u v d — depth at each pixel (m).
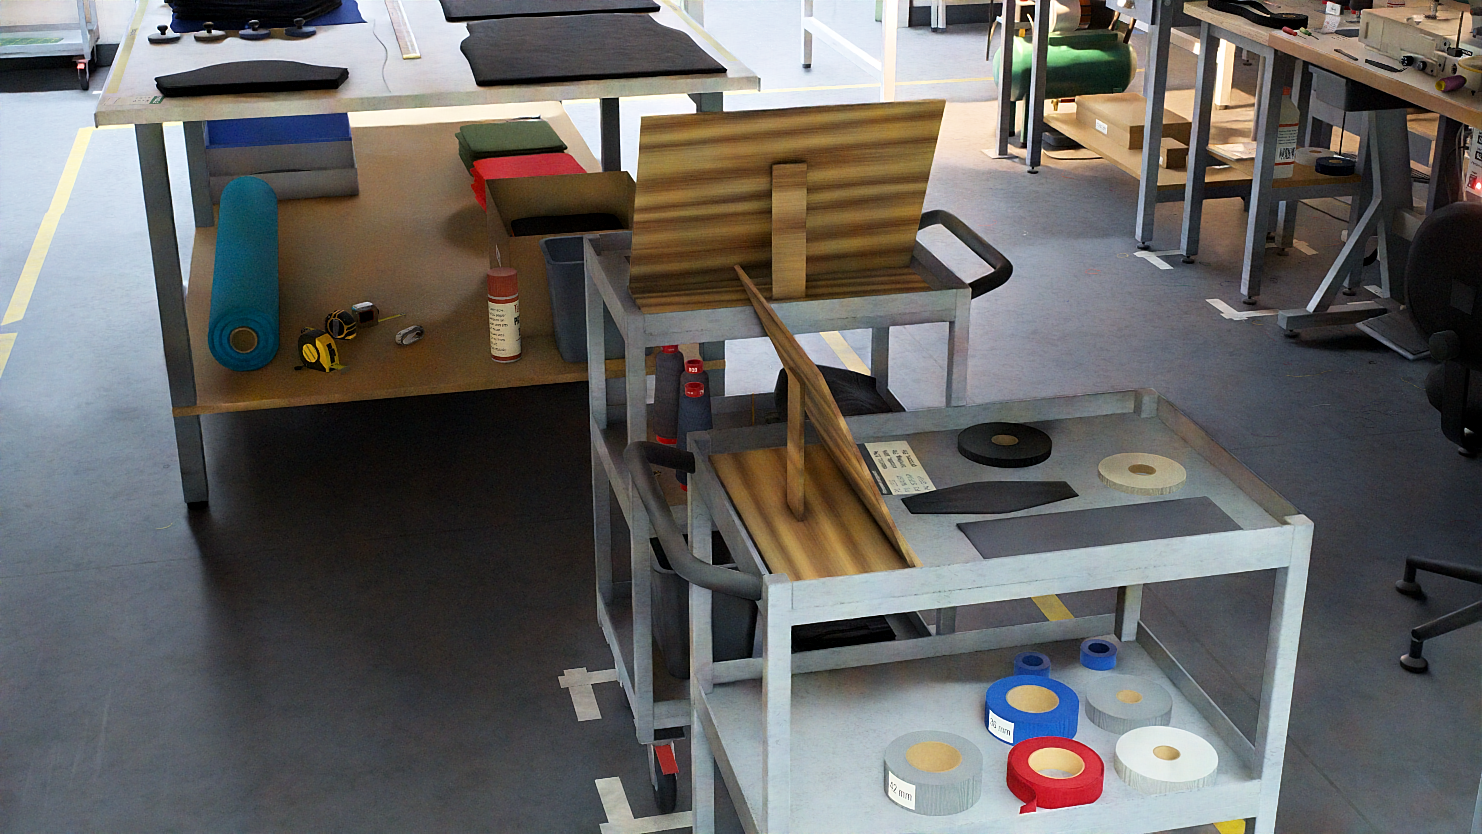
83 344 4.832
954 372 2.708
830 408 1.805
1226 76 7.192
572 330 3.988
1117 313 5.033
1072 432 2.246
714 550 3.081
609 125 5.142
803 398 1.944
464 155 5.581
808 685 2.312
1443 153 5.300
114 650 3.351
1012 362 4.690
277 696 3.202
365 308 4.216
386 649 3.351
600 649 3.349
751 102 7.391
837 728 2.219
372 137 5.900
